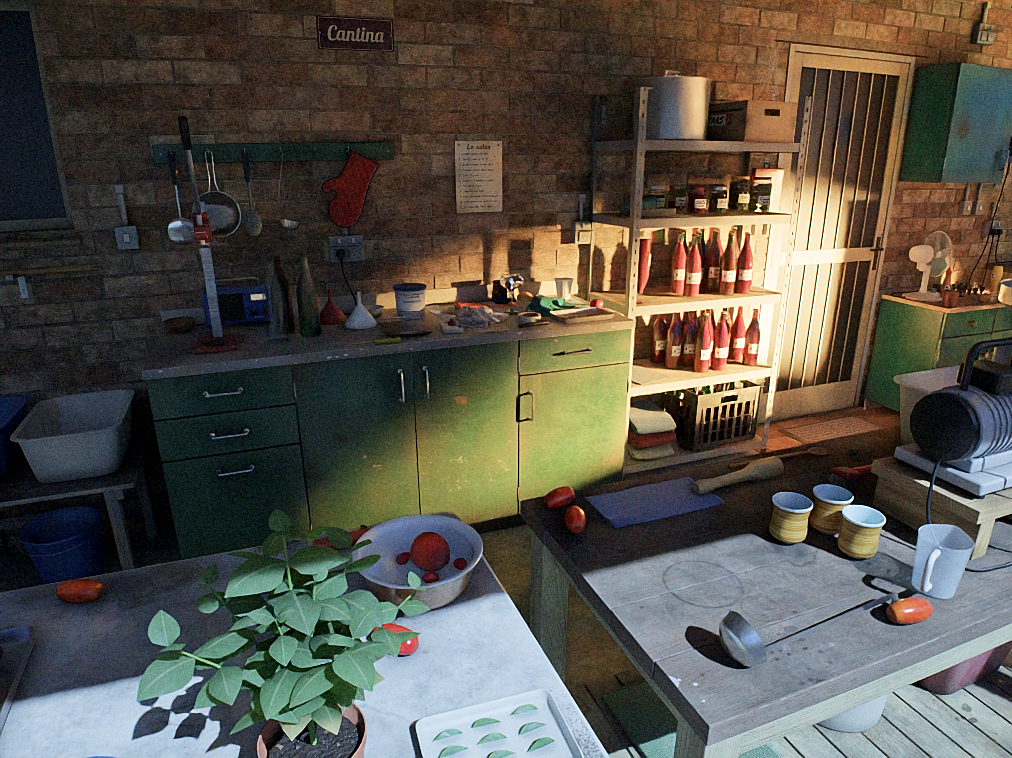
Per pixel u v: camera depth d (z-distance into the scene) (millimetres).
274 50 2411
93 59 2220
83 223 2359
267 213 2579
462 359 2424
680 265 3085
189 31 2294
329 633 721
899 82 3498
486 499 2650
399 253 2817
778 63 3191
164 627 608
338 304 2771
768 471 1568
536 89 2808
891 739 1543
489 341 2415
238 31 2353
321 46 2459
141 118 2325
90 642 1052
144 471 2646
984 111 3428
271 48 2408
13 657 1012
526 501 1507
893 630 1070
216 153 2428
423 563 1197
